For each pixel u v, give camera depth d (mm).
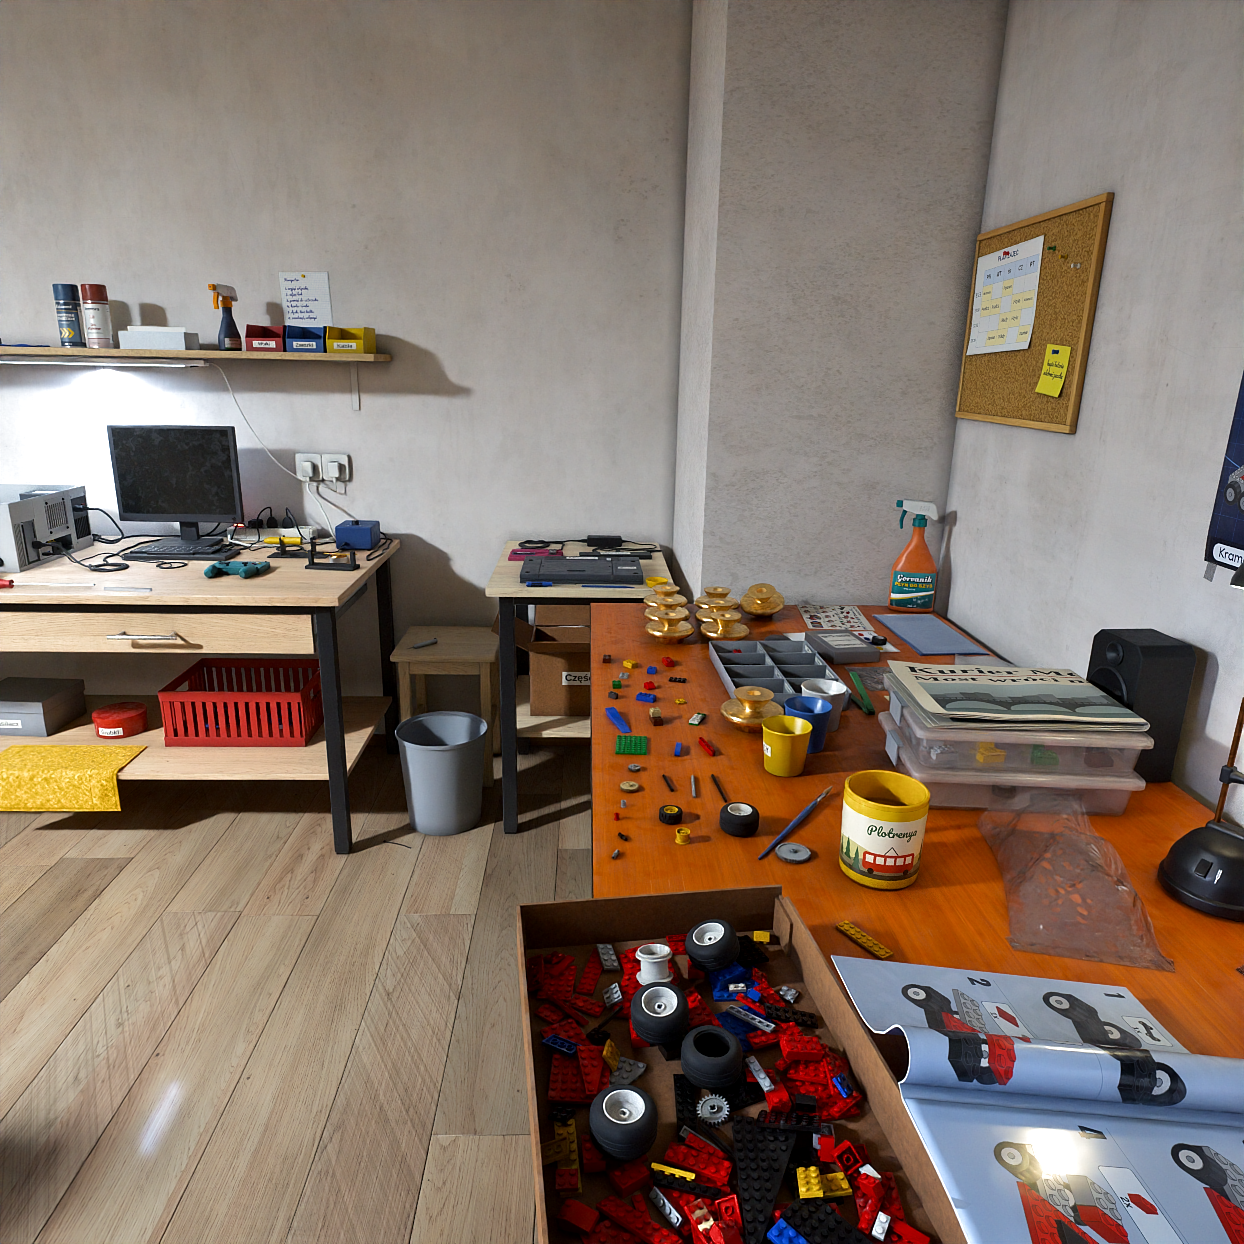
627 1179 627
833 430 2127
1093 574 1551
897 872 995
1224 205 1239
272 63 2528
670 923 903
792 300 2039
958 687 1253
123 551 2649
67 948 2027
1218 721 1242
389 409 2811
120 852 2422
